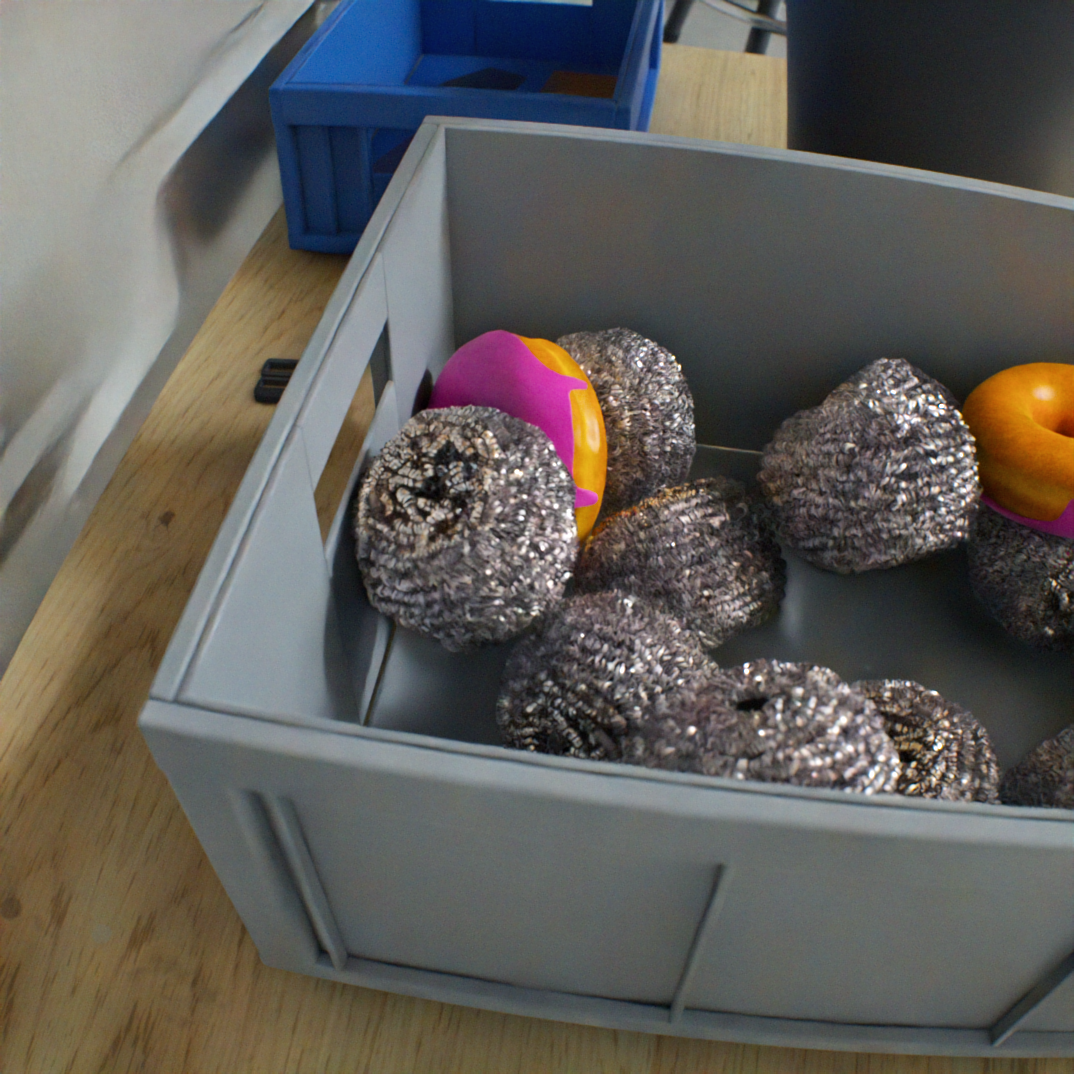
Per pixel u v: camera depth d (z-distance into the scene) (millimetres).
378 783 257
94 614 495
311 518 348
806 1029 349
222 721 259
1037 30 468
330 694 393
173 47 612
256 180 777
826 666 462
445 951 351
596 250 484
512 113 581
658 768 311
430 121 455
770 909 292
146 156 610
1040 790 356
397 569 364
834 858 250
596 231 477
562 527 381
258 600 308
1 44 445
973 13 475
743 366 515
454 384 467
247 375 606
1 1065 350
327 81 654
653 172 451
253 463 317
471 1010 377
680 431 480
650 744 317
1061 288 451
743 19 1006
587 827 255
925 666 461
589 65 841
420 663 464
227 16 673
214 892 405
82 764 441
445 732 441
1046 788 353
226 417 583
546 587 378
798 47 589
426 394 488
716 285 486
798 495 399
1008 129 517
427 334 475
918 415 386
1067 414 434
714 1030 351
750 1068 360
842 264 466
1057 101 497
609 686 371
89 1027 364
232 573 290
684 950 320
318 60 632
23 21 457
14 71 461
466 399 465
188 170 668
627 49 620
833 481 389
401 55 804
